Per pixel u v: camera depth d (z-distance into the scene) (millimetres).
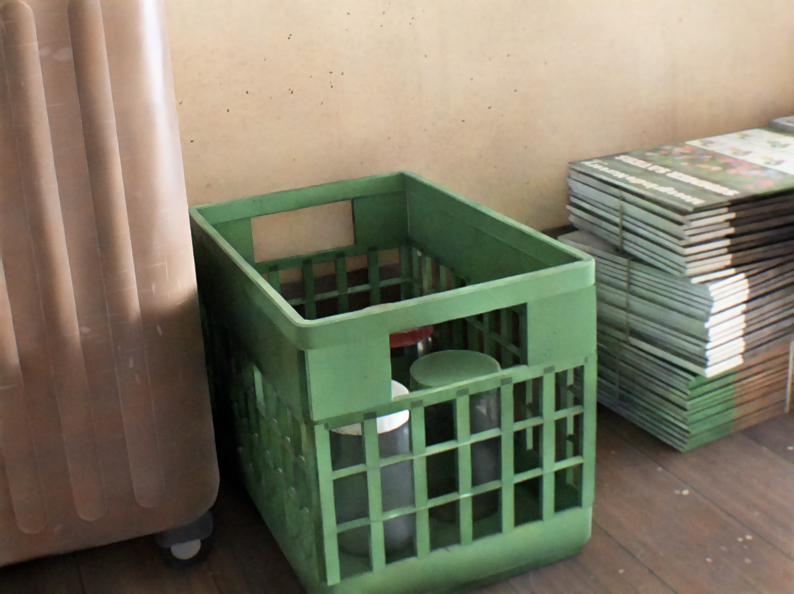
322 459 702
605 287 1002
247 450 907
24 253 727
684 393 919
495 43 1092
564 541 782
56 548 783
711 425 932
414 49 1066
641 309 963
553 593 756
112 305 751
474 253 922
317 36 1033
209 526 829
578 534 785
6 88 702
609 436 976
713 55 1178
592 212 1033
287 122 1042
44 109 710
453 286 976
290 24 1023
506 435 743
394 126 1077
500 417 740
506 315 881
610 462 929
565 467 768
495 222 869
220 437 1006
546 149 1135
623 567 774
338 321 684
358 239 1050
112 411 770
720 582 736
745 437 936
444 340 1018
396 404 710
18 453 752
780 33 1202
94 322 752
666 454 929
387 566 738
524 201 1140
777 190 877
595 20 1122
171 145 758
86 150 724
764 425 952
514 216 1140
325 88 1047
